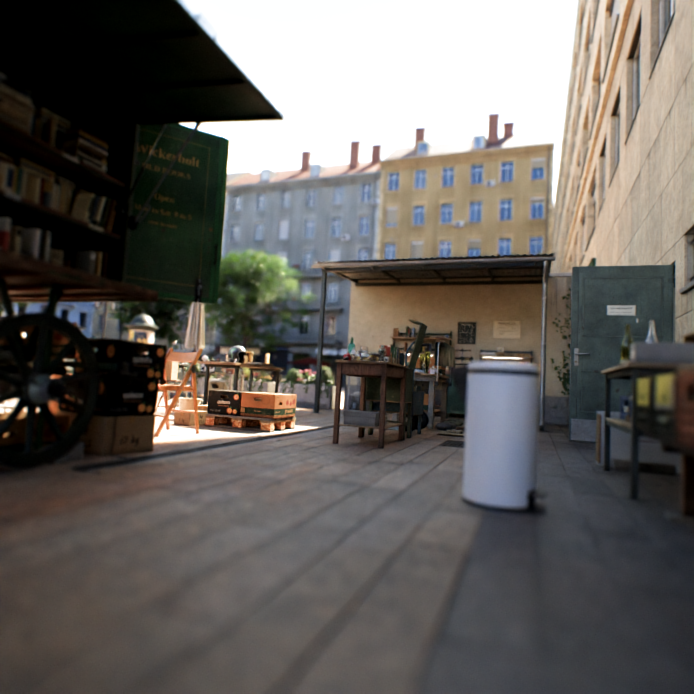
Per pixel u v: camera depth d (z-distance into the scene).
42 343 2.861
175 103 3.025
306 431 5.610
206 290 3.848
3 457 2.657
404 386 5.184
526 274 9.638
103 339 3.426
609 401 3.893
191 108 3.058
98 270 3.221
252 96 2.798
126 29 2.357
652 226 7.009
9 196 2.579
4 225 2.661
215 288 3.877
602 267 6.101
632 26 8.950
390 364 4.594
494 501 2.386
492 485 2.396
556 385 9.393
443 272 9.617
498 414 2.415
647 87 7.586
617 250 9.945
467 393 2.588
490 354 9.603
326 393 10.433
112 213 3.260
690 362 2.791
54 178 3.028
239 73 2.537
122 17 2.271
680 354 2.811
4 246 2.647
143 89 2.870
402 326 10.493
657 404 2.211
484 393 2.461
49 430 3.157
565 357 9.360
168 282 3.712
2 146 2.830
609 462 3.855
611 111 11.281
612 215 10.720
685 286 5.279
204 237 3.857
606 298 6.057
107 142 3.229
